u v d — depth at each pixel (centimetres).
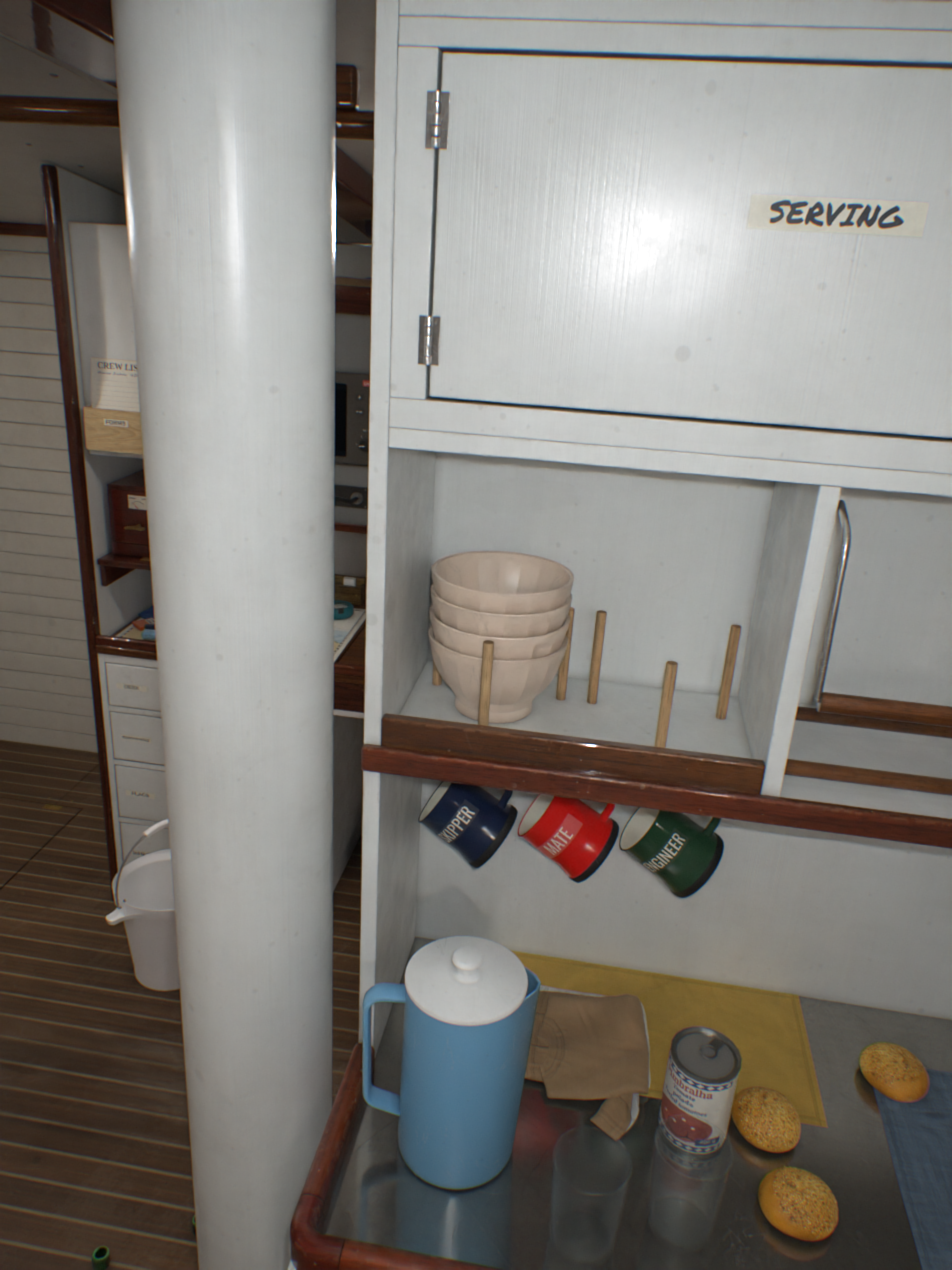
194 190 72.4
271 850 94.8
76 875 286.5
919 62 69.5
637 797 92.8
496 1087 94.0
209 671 87.0
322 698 93.8
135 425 225.2
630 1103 107.1
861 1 68.7
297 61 71.9
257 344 77.1
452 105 75.2
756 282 76.2
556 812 114.4
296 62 71.8
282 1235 114.8
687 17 70.7
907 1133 107.4
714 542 107.3
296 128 73.4
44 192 207.7
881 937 121.8
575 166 75.3
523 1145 103.1
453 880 129.1
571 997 120.1
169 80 70.0
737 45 70.8
